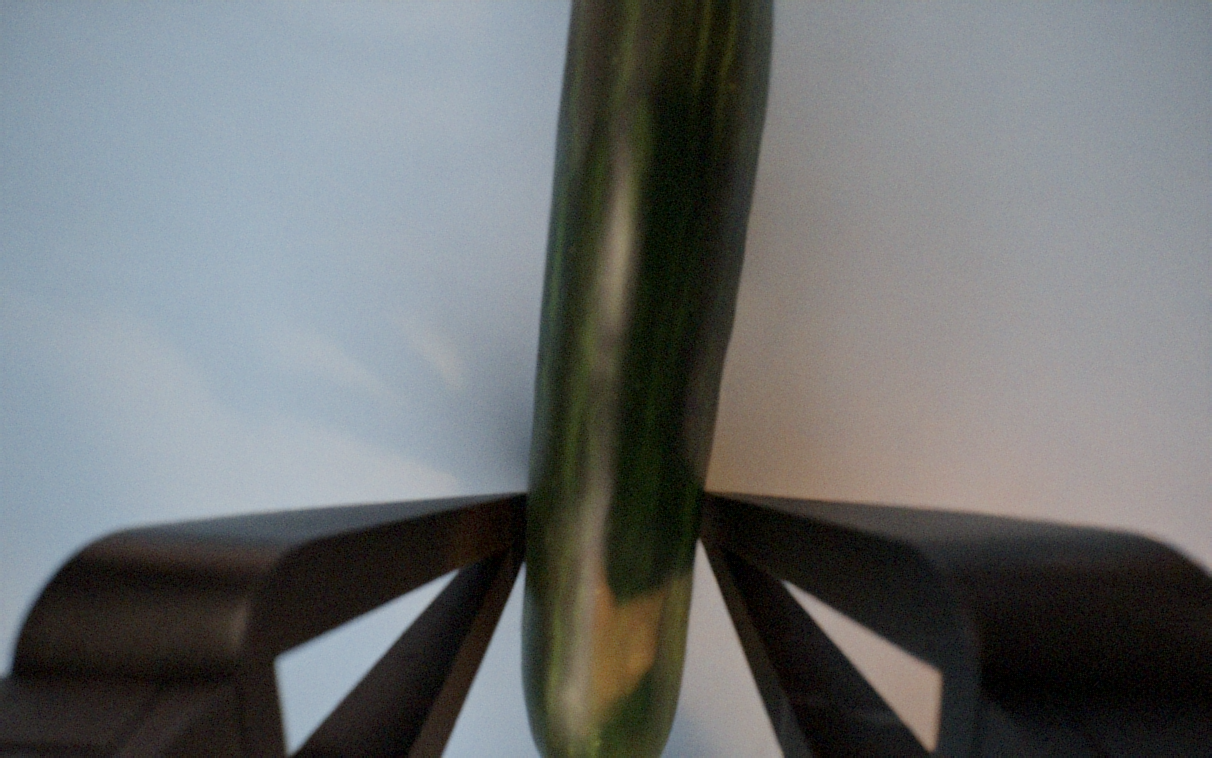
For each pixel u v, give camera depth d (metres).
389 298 0.121
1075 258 0.095
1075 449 0.099
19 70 0.130
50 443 0.145
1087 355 0.097
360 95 0.115
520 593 0.125
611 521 0.079
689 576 0.092
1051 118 0.093
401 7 0.111
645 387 0.076
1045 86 0.093
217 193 0.125
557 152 0.081
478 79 0.110
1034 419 0.100
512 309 0.116
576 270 0.074
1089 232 0.094
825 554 0.051
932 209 0.098
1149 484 0.098
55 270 0.136
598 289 0.073
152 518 0.142
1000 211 0.096
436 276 0.118
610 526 0.079
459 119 0.112
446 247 0.116
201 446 0.136
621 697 0.085
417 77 0.112
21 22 0.128
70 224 0.134
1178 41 0.088
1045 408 0.099
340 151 0.118
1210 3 0.087
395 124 0.115
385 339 0.122
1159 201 0.092
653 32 0.067
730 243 0.078
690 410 0.081
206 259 0.128
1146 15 0.089
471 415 0.121
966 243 0.098
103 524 0.145
